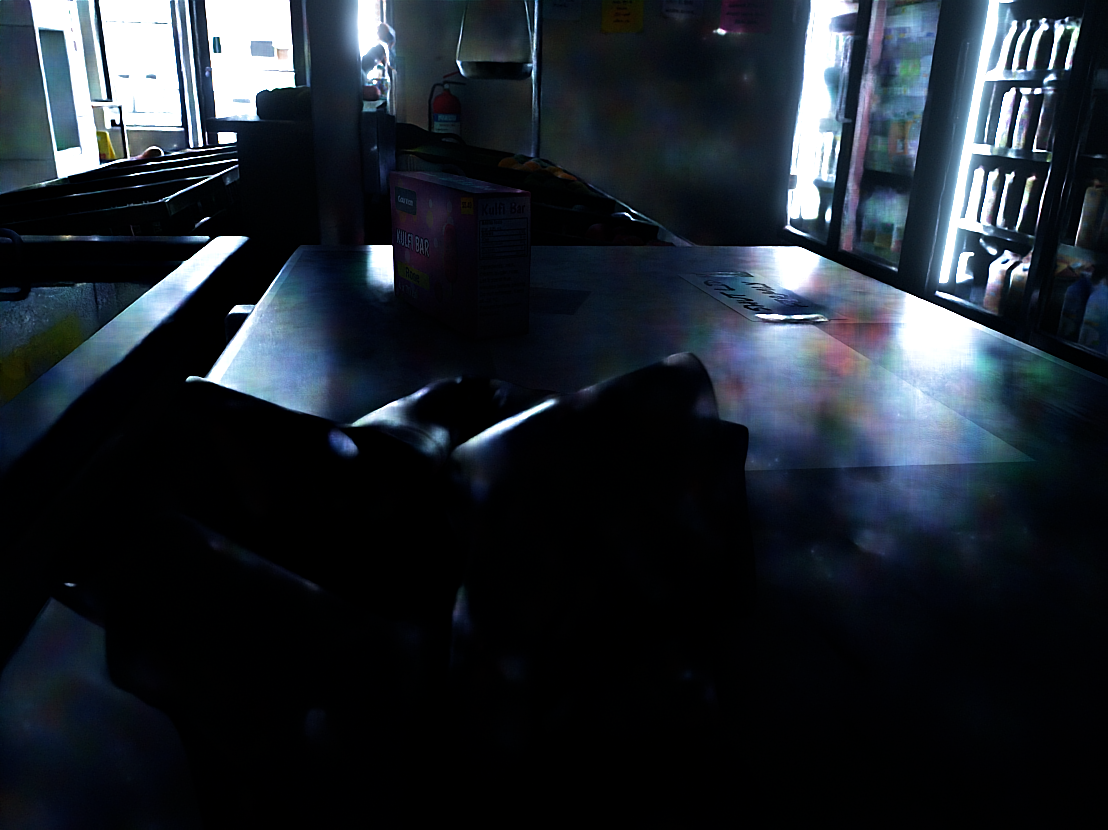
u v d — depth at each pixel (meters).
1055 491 0.452
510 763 0.198
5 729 0.268
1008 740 0.276
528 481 0.223
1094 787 0.258
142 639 0.169
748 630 0.328
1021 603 0.351
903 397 0.586
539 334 0.710
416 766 0.193
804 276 0.963
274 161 1.449
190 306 0.885
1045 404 0.581
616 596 0.242
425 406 0.376
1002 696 0.296
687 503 0.247
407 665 0.196
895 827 0.242
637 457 0.234
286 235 1.491
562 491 0.221
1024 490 0.452
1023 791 0.256
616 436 0.230
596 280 0.914
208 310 0.960
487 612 0.208
